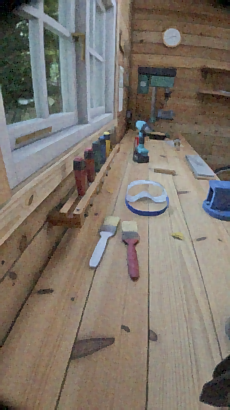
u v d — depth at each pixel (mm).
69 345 322
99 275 461
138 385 273
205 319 371
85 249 536
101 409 242
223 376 154
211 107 2255
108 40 1079
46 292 413
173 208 749
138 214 696
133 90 2265
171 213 716
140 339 337
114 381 277
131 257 494
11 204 309
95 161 695
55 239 543
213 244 572
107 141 849
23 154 382
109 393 262
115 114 1333
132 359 307
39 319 359
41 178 402
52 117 565
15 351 304
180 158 1360
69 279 447
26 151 402
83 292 419
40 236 454
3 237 295
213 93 1955
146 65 2123
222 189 669
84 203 509
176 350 321
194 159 1274
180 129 2427
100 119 962
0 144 292
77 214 466
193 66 2064
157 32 1934
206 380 277
